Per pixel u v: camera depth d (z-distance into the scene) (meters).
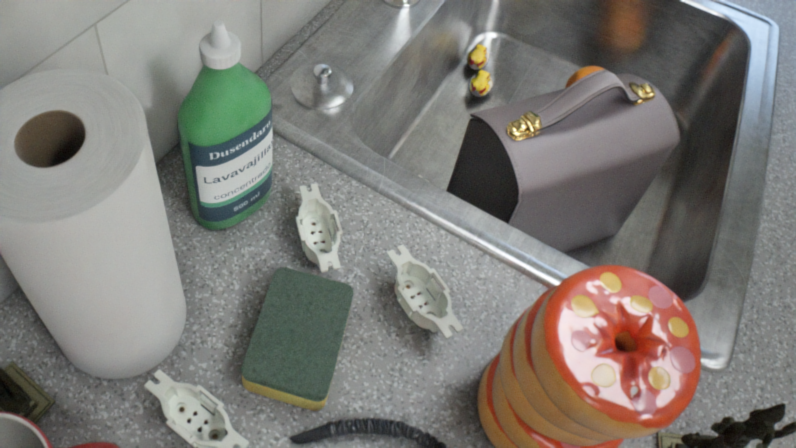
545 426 0.335
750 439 0.304
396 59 0.714
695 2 0.758
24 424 0.345
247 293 0.506
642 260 0.664
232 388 0.445
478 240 0.526
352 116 0.650
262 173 0.535
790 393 0.386
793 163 0.553
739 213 0.516
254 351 0.437
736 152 0.571
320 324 0.451
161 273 0.405
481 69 0.925
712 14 0.745
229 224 0.549
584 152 0.571
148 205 0.362
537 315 0.337
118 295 0.374
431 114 0.864
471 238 0.528
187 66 0.591
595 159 0.570
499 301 0.484
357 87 0.678
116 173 0.330
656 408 0.274
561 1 0.888
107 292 0.366
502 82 0.902
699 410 0.392
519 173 0.558
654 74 0.836
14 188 0.323
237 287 0.511
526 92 0.884
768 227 0.503
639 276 0.334
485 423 0.396
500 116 0.605
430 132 0.840
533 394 0.326
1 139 0.350
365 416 0.423
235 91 0.464
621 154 0.574
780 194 0.528
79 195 0.320
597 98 0.610
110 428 0.423
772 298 0.450
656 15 0.799
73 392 0.444
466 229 0.535
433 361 0.451
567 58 0.922
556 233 0.635
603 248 0.683
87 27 0.464
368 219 0.555
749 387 0.397
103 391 0.445
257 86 0.484
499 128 0.589
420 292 0.487
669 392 0.279
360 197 0.574
